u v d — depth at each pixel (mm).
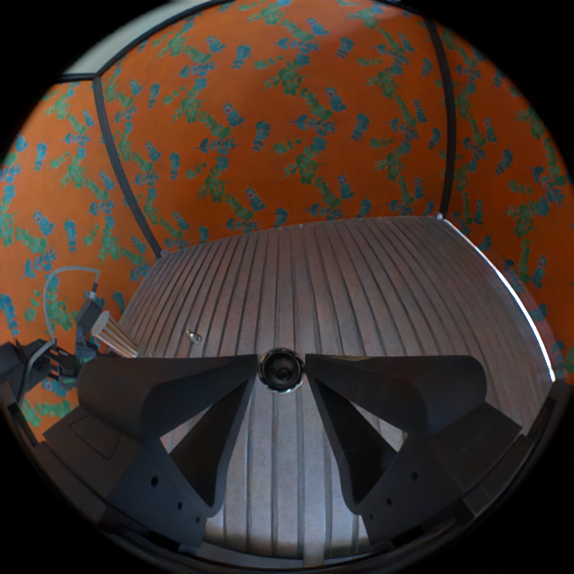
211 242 694
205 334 378
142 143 377
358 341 319
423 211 576
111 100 185
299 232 613
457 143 308
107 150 325
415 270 396
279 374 59
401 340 289
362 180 525
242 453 200
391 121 354
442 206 532
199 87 279
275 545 70
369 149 443
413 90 238
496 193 238
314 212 623
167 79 221
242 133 421
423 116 303
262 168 510
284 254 534
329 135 425
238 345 360
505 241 257
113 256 462
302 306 388
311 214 629
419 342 277
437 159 407
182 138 403
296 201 595
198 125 381
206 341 372
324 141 441
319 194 574
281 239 599
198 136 409
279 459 189
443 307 304
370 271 436
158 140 387
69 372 107
